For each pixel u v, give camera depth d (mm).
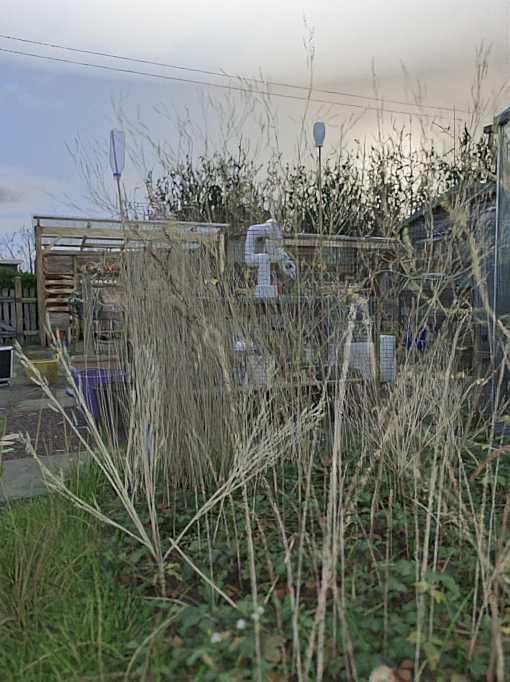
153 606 1166
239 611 1052
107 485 1938
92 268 11244
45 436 3045
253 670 884
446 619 1109
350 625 1004
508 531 1488
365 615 1133
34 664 1077
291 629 1058
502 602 1101
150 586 1301
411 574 1208
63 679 967
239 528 1527
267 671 912
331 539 1390
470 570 1247
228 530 1583
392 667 917
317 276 3986
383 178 16280
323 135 2320
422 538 1511
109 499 1754
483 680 963
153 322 1951
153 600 1187
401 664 943
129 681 935
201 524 1651
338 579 1308
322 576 1307
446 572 1294
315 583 1201
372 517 1383
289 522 1613
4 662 1039
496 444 2211
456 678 898
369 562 1340
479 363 3209
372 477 1828
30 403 4077
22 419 3512
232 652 935
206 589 1196
